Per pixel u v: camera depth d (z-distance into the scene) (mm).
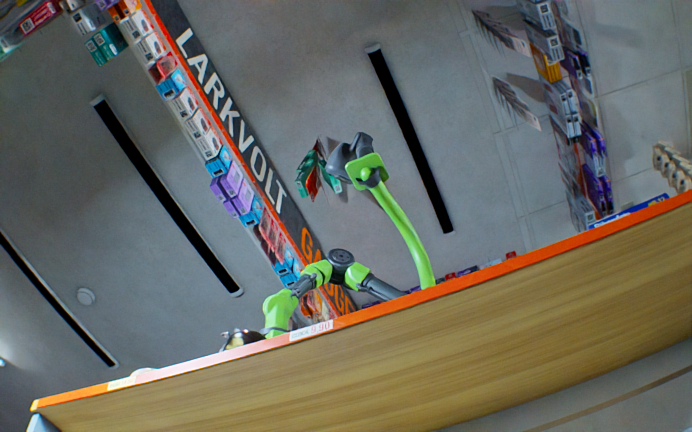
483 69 2442
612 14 2231
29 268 2537
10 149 2127
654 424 609
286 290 1044
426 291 622
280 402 727
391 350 660
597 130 2408
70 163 2191
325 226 3002
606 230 564
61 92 1980
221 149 2067
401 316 623
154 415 757
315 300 2505
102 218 2379
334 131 2651
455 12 2274
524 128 2636
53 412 772
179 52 2020
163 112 2068
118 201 2323
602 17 2245
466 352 667
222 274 2538
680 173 2200
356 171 909
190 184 2280
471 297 607
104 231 2425
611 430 640
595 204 2708
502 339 655
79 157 2175
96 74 1946
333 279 1157
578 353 682
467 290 601
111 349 2956
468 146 2706
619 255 575
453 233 2995
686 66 2366
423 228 3019
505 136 2662
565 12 2109
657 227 550
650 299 623
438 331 641
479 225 3012
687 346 672
